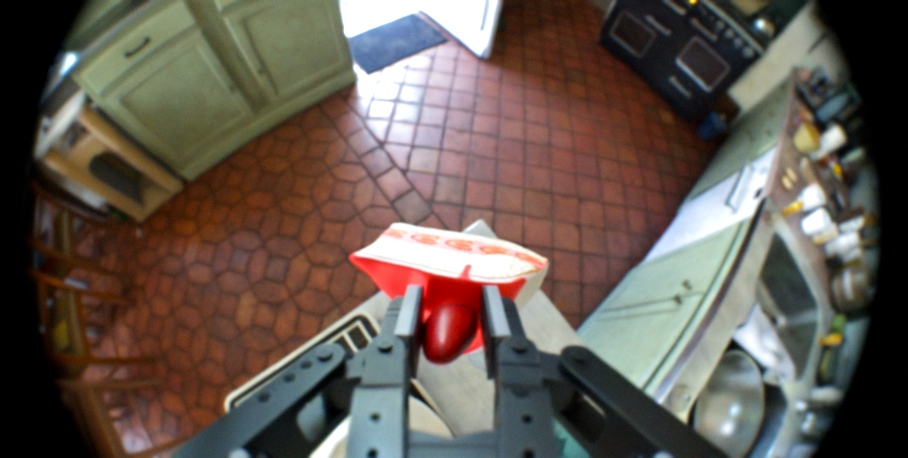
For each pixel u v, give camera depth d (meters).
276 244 1.369
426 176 1.573
